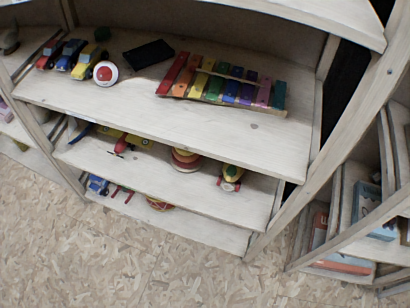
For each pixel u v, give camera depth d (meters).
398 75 0.229
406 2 0.160
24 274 1.069
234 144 0.525
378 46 0.219
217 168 0.887
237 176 0.792
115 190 1.225
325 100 0.699
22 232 1.200
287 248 1.188
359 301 0.992
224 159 0.515
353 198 0.806
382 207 0.475
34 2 0.774
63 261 1.134
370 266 0.957
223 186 0.818
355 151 0.863
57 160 0.968
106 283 1.090
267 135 0.537
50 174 1.298
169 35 0.748
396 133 0.548
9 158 1.471
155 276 1.121
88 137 0.960
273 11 0.245
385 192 0.490
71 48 0.644
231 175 0.738
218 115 0.566
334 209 0.813
